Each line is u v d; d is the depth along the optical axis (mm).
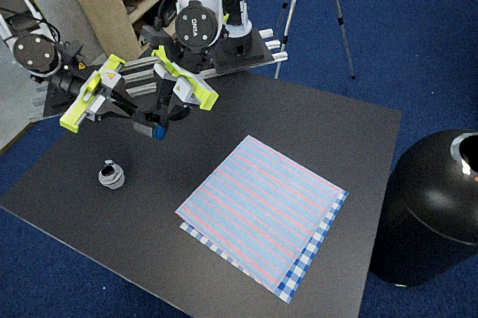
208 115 849
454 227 842
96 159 788
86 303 1381
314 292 563
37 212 709
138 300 1371
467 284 1307
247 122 822
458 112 1868
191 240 640
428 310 1261
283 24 2574
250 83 913
